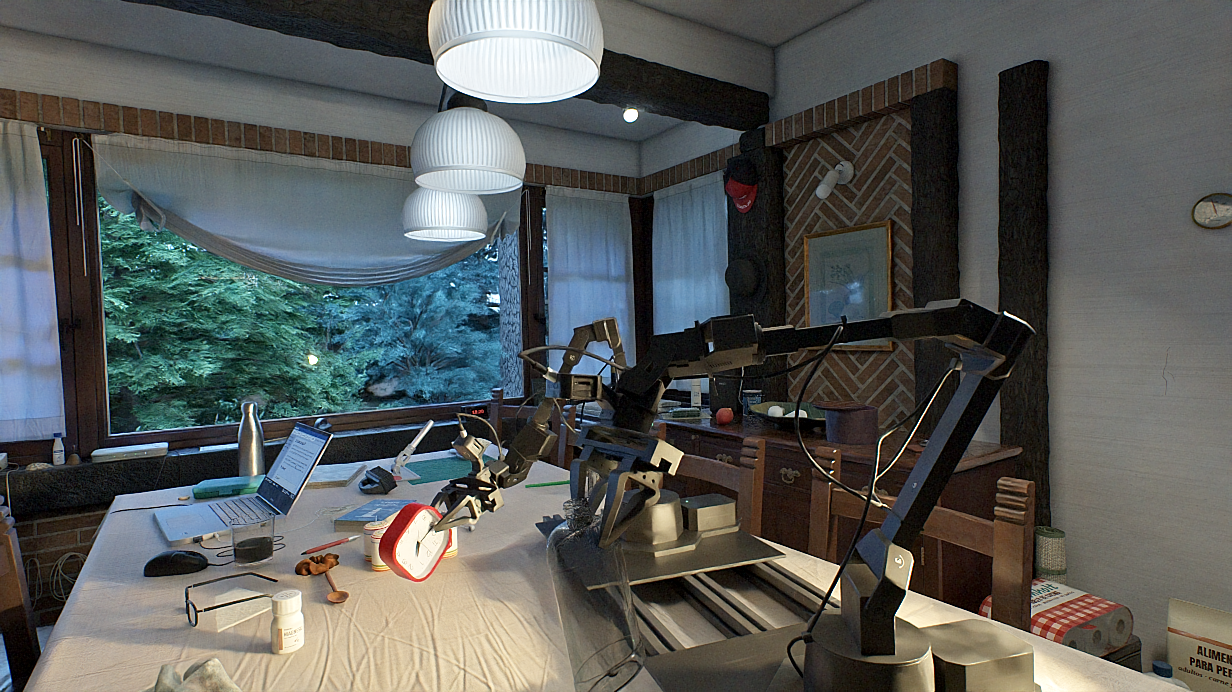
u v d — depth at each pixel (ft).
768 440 7.732
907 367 8.655
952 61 8.060
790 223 10.235
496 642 3.122
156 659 3.075
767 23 9.587
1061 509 7.241
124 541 4.889
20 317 8.221
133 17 7.878
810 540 4.592
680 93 9.156
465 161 4.567
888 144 8.766
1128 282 6.652
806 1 8.974
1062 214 7.119
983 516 6.580
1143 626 6.673
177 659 3.067
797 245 10.132
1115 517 6.827
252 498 5.905
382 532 4.128
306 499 5.964
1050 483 7.321
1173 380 6.386
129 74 8.757
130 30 8.204
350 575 4.048
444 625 3.319
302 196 9.927
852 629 2.218
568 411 7.540
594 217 13.048
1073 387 7.094
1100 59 6.788
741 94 9.795
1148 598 6.628
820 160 9.714
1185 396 6.316
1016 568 3.491
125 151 8.768
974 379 2.160
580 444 2.342
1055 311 7.210
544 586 3.779
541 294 12.543
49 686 2.859
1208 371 6.171
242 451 6.597
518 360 39.079
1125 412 6.716
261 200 9.696
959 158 8.027
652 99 8.987
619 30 8.713
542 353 12.564
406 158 10.783
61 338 8.537
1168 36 6.331
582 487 2.213
